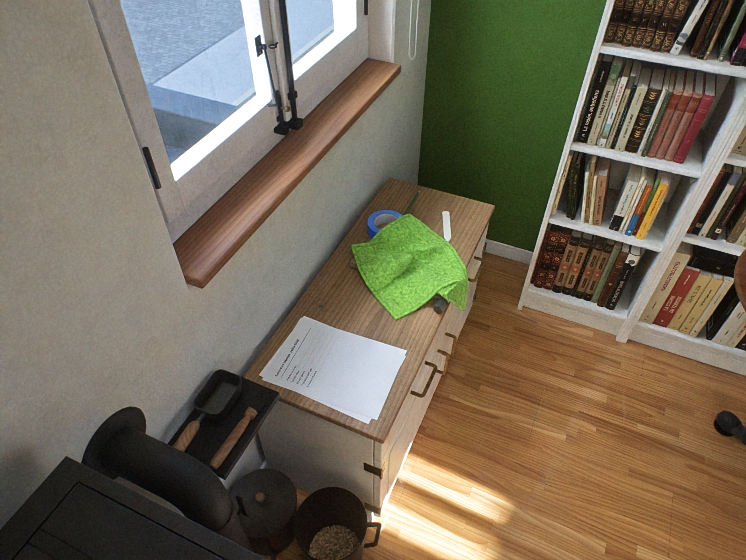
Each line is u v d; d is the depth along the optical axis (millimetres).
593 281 1997
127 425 993
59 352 806
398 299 1501
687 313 1906
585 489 1692
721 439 1809
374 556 1556
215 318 1175
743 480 1713
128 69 851
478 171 2180
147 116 916
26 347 749
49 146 690
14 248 688
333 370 1344
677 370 1998
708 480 1713
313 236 1516
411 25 1719
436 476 1719
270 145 1321
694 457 1766
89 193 769
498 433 1822
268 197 1205
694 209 1623
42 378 791
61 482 729
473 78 1934
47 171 698
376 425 1243
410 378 1330
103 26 787
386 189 1854
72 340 822
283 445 1504
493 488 1693
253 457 1597
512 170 2113
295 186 1265
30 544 676
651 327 1988
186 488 915
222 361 1259
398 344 1402
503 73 1878
